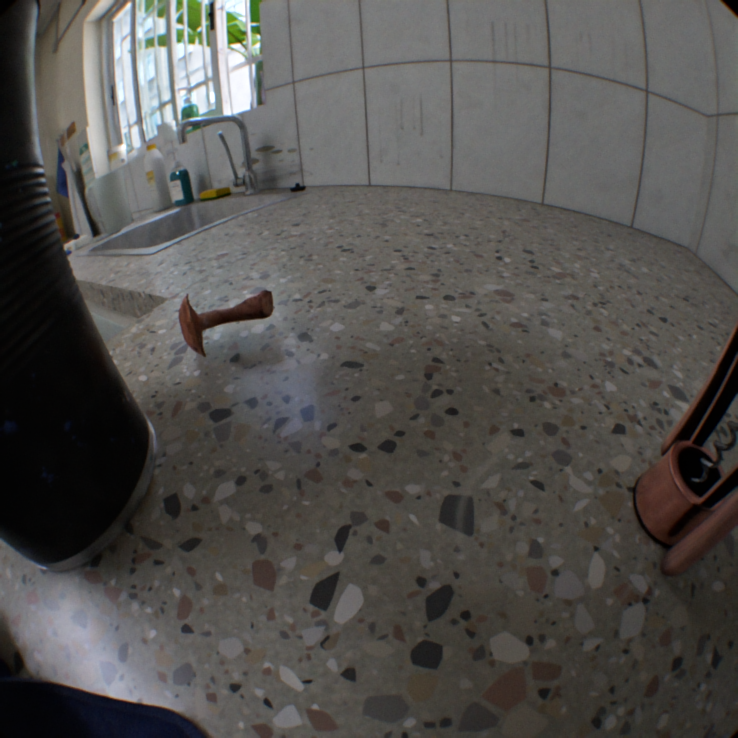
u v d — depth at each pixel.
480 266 0.268
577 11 0.251
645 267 0.295
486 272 0.257
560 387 0.146
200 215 0.840
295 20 0.472
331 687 0.060
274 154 0.757
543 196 0.548
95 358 0.091
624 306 0.213
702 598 0.054
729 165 0.224
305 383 0.158
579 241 0.352
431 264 0.272
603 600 0.069
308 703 0.056
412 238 0.335
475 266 0.268
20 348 0.055
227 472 0.118
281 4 0.443
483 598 0.078
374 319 0.201
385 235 0.347
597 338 0.178
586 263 0.286
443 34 0.409
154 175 0.839
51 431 0.067
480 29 0.372
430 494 0.108
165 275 0.311
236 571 0.087
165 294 0.266
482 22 0.359
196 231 0.467
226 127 0.751
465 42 0.405
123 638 0.062
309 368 0.167
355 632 0.073
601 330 0.185
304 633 0.073
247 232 0.414
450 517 0.101
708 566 0.062
